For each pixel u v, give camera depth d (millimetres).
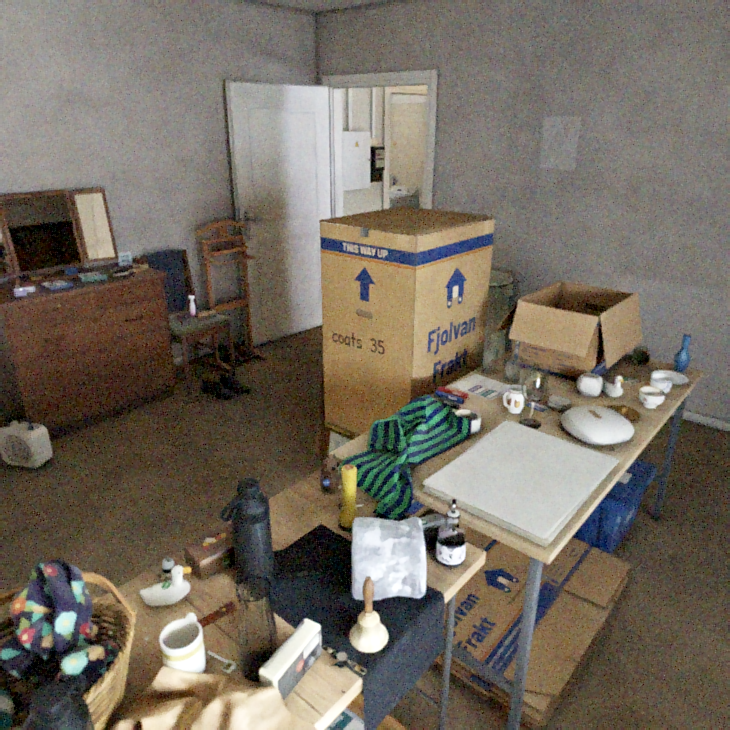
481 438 1990
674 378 2446
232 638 1270
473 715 1878
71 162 3606
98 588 2381
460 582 1446
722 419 3606
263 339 4959
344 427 2830
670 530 2729
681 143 3334
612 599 2245
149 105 3886
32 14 3262
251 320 4813
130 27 3674
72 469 3190
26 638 1080
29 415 3330
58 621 1088
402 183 7911
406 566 1308
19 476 3126
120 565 2504
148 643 1256
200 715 1043
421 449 1911
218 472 3167
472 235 2548
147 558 2545
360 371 2649
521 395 2129
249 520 1317
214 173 4384
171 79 3956
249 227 4556
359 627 1246
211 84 4188
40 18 3296
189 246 4376
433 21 4094
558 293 2805
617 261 3746
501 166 4071
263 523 1338
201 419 3726
